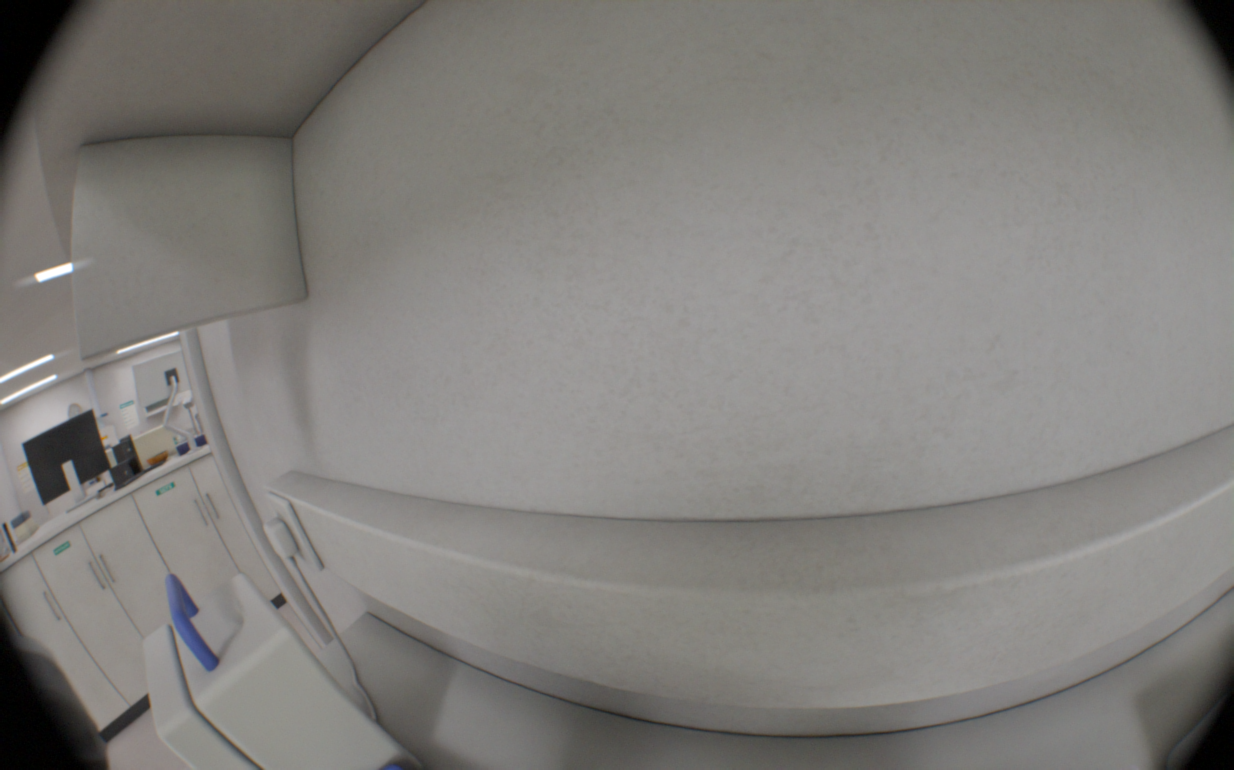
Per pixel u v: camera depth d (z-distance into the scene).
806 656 0.121
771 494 0.160
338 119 0.186
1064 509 0.091
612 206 0.148
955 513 0.123
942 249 0.109
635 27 0.120
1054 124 0.071
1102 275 0.079
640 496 0.184
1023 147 0.082
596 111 0.137
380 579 0.232
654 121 0.132
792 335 0.139
